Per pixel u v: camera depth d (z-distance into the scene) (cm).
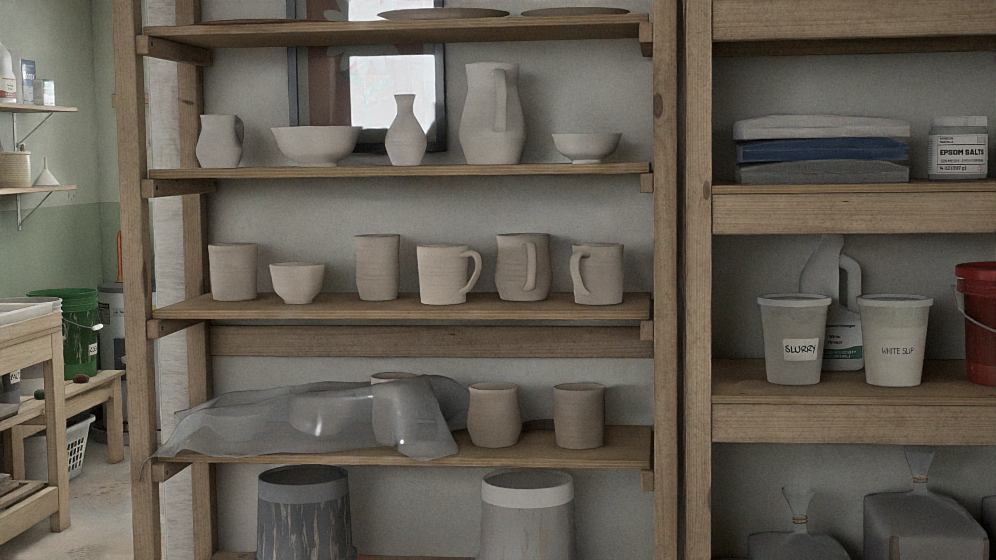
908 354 218.1
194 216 259.6
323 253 261.6
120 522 500.6
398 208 258.9
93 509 519.7
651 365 255.6
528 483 240.3
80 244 655.6
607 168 221.1
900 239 247.7
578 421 232.8
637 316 222.8
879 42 240.7
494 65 234.7
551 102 253.4
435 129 255.5
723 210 211.6
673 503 222.8
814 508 254.3
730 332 253.2
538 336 255.5
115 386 596.2
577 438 233.3
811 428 213.1
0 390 508.3
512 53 253.4
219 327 263.2
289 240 262.2
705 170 211.2
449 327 257.5
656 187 218.3
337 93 257.2
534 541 234.3
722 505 256.4
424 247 234.1
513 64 236.3
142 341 231.7
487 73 235.0
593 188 253.9
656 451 222.3
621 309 224.0
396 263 243.7
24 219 591.8
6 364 448.3
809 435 213.2
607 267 230.2
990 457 249.3
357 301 241.8
